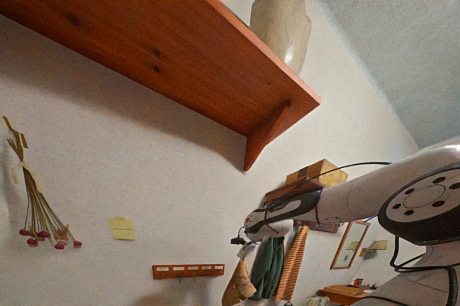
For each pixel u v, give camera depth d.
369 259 1.929
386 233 1.769
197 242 0.820
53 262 0.582
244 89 0.510
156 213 0.676
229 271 1.007
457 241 0.185
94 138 0.504
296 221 1.082
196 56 0.427
